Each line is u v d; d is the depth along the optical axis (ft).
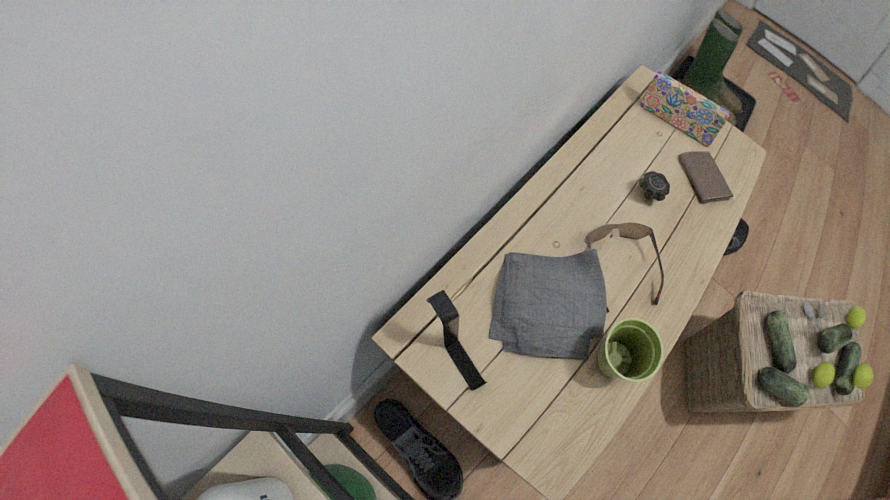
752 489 2.720
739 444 2.933
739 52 5.372
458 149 1.753
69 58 0.452
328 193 1.255
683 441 3.021
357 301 1.972
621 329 1.875
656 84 2.529
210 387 1.392
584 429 1.849
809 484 2.621
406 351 2.078
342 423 3.043
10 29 0.345
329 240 1.433
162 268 0.890
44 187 0.532
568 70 2.142
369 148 1.268
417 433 2.976
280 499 1.489
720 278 3.681
